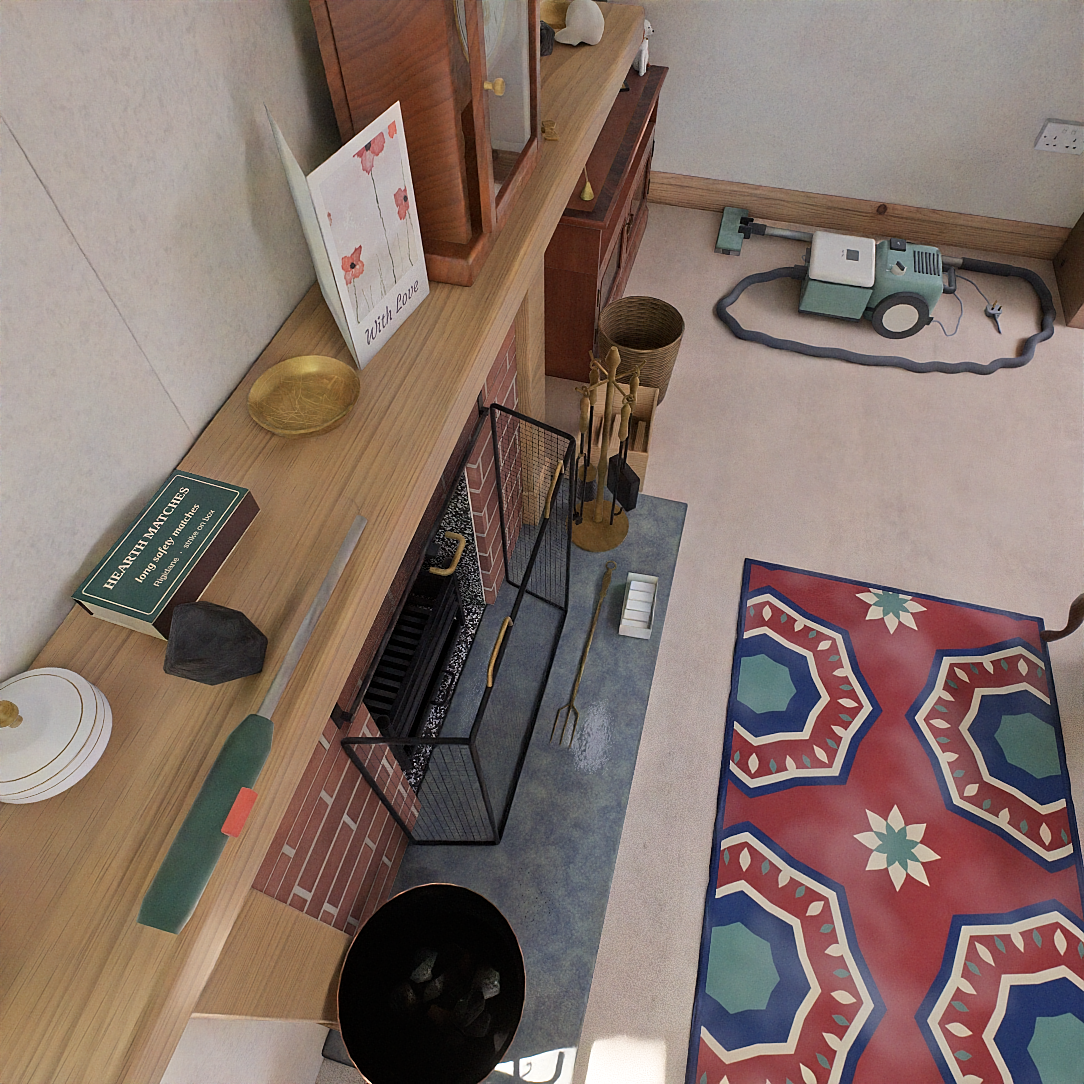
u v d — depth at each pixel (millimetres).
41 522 452
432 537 1110
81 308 446
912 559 1893
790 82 2421
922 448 2116
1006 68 2236
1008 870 1454
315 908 1015
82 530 485
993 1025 1306
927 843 1484
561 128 860
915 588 1842
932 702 1659
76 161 421
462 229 660
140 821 407
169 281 513
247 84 547
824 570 1874
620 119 2129
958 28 2188
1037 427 2163
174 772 422
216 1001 720
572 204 1869
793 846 1481
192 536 488
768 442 2131
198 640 430
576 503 1945
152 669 460
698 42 2398
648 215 2817
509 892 1398
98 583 466
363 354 613
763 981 1346
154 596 461
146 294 495
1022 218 2569
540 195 777
